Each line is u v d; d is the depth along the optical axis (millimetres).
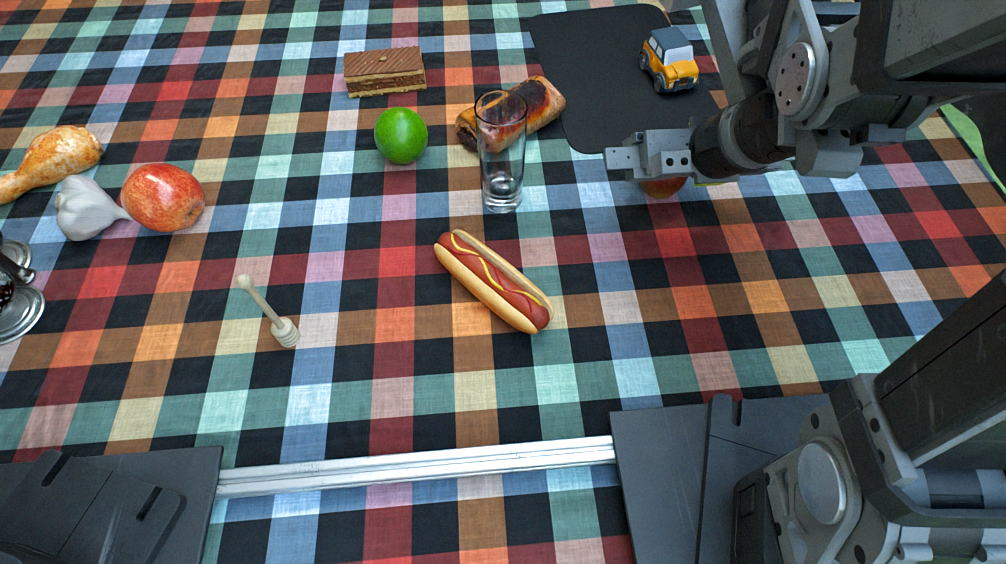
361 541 428
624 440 447
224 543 427
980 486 250
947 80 260
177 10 814
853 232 599
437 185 631
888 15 245
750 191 630
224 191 623
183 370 504
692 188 632
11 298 506
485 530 433
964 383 202
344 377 502
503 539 430
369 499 445
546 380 502
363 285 556
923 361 222
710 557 392
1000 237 597
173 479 427
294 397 491
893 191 632
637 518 415
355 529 433
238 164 646
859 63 264
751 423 445
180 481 426
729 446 435
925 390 221
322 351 516
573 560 422
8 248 569
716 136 448
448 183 632
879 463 243
